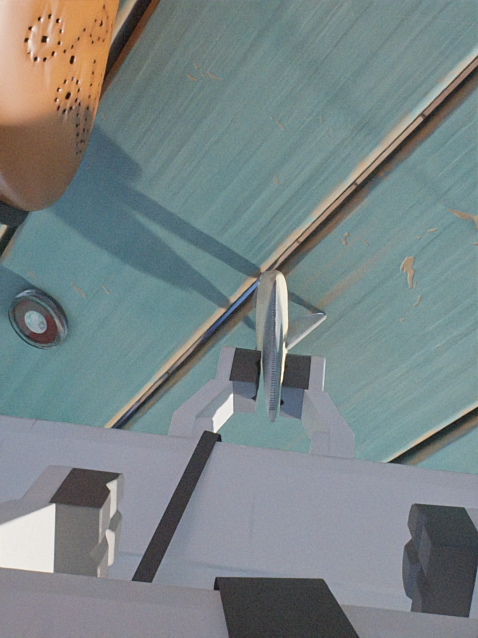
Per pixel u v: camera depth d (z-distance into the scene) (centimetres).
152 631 7.2
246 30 22.7
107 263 29.8
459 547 11.3
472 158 22.2
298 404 23.5
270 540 18.1
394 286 25.5
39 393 35.8
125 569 17.8
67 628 7.2
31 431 20.5
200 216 26.9
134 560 17.9
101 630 7.2
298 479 19.3
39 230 30.2
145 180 27.0
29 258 31.3
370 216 24.5
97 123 26.5
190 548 17.9
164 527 17.5
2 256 31.9
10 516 10.8
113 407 34.3
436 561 11.3
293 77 23.0
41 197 22.0
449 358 26.2
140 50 24.4
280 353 23.5
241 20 22.6
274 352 22.6
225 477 19.4
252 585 8.1
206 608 7.7
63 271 30.9
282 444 31.5
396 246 24.7
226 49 23.3
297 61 22.6
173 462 19.7
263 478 19.3
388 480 19.3
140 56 24.5
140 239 28.5
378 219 24.4
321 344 28.0
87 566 11.7
